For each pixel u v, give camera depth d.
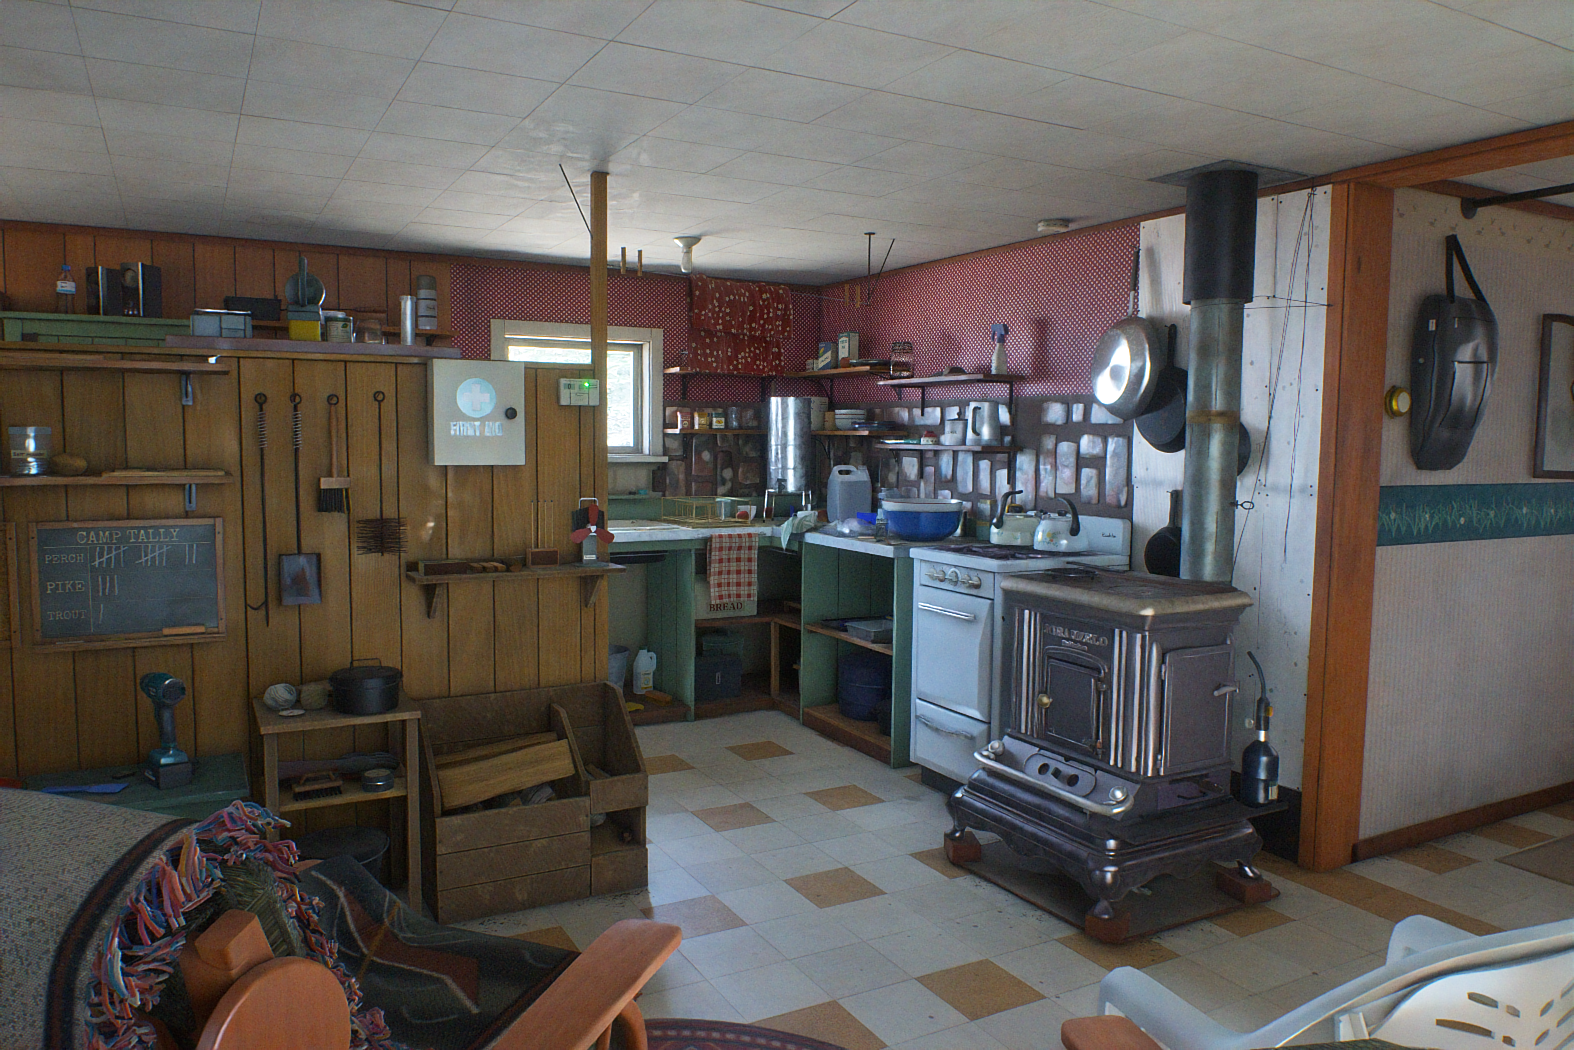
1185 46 2.253
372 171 3.417
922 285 5.158
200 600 2.954
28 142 3.076
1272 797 3.113
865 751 4.657
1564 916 3.101
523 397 3.247
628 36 2.236
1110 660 3.116
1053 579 3.378
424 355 3.230
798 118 2.809
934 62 2.374
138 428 2.862
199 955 0.937
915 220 4.123
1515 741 3.911
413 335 3.272
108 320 4.037
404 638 3.227
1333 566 3.334
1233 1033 1.263
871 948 2.890
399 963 1.698
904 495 5.322
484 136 3.004
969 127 2.872
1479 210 3.556
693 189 3.639
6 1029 0.928
